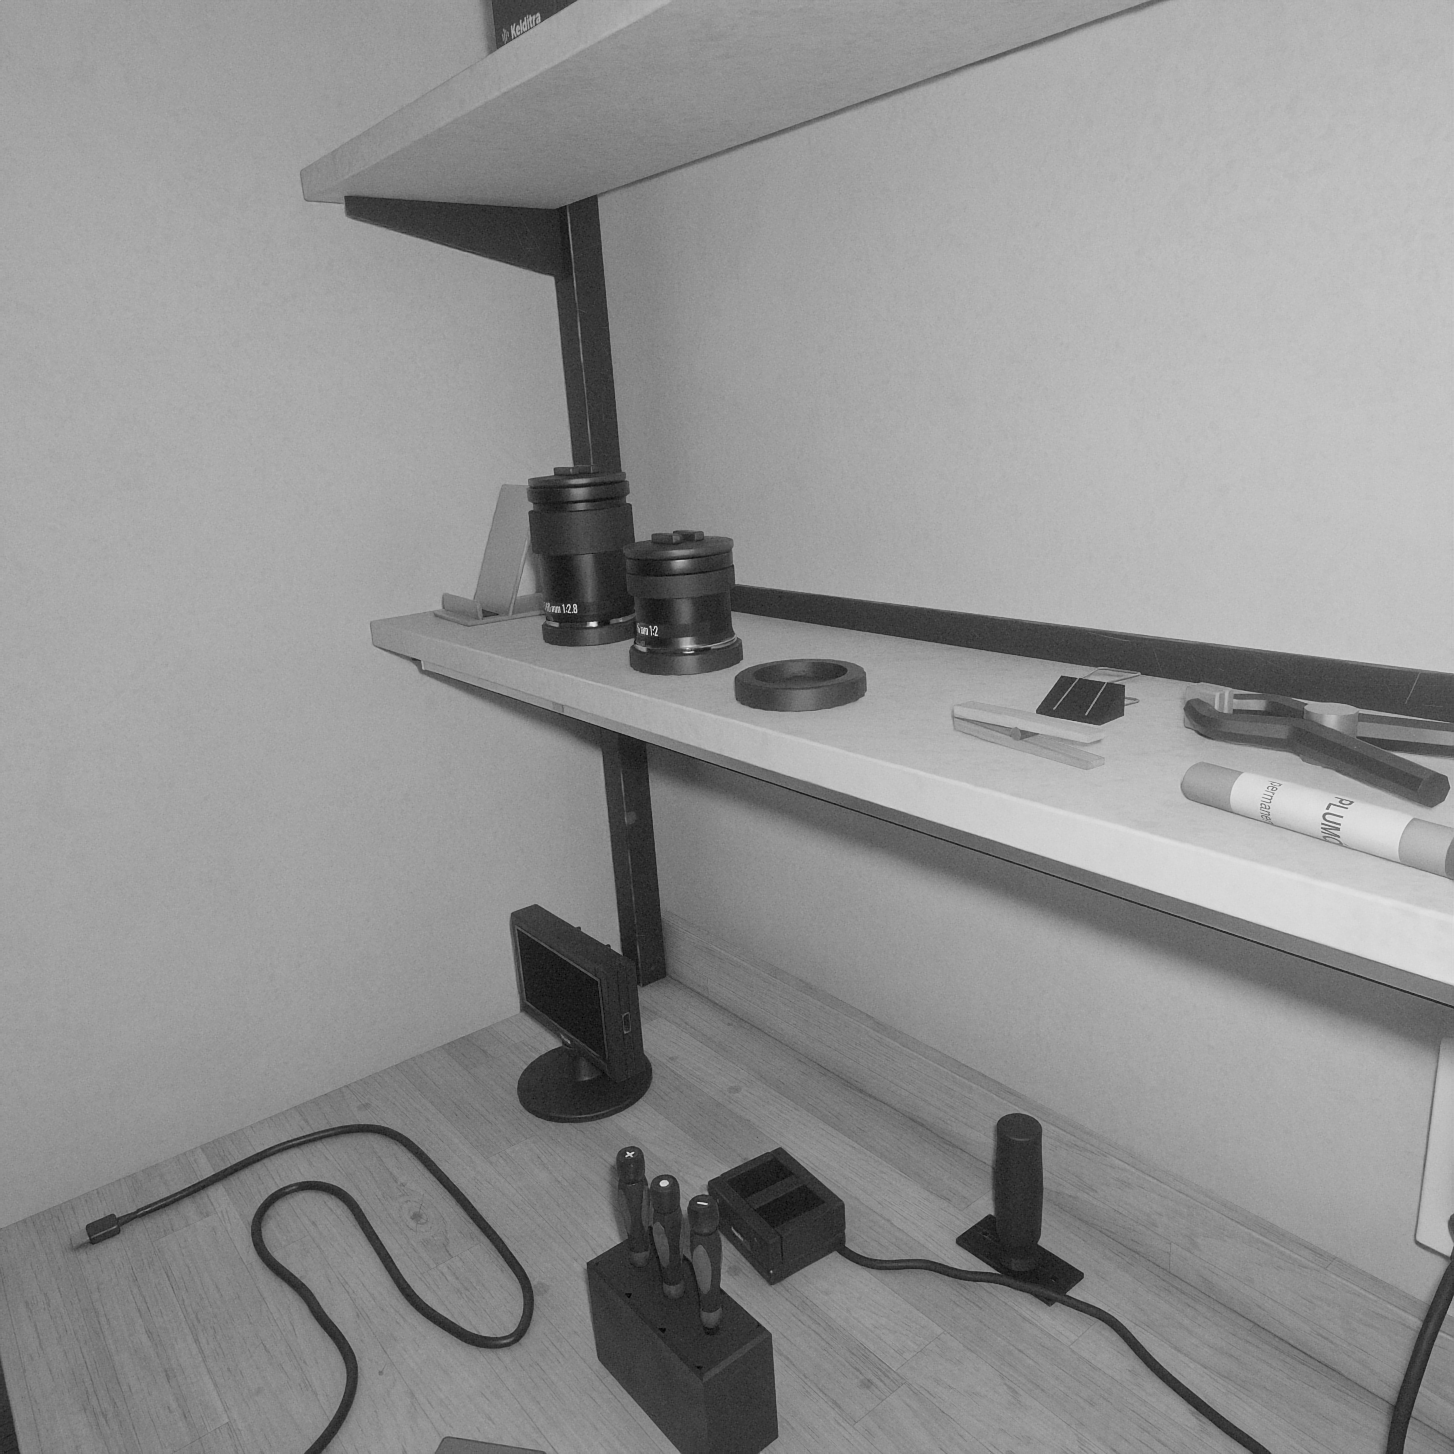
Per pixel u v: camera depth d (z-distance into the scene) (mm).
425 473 901
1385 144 492
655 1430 595
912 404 732
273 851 877
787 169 773
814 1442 582
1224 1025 653
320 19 794
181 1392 637
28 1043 792
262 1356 659
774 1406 579
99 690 781
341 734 895
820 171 750
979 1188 760
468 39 861
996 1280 670
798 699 528
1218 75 540
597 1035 843
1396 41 480
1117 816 377
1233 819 369
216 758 838
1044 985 755
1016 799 401
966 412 700
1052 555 674
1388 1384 581
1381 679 470
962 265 678
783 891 963
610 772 1010
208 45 753
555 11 592
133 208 743
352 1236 753
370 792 919
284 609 850
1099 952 712
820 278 771
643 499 997
